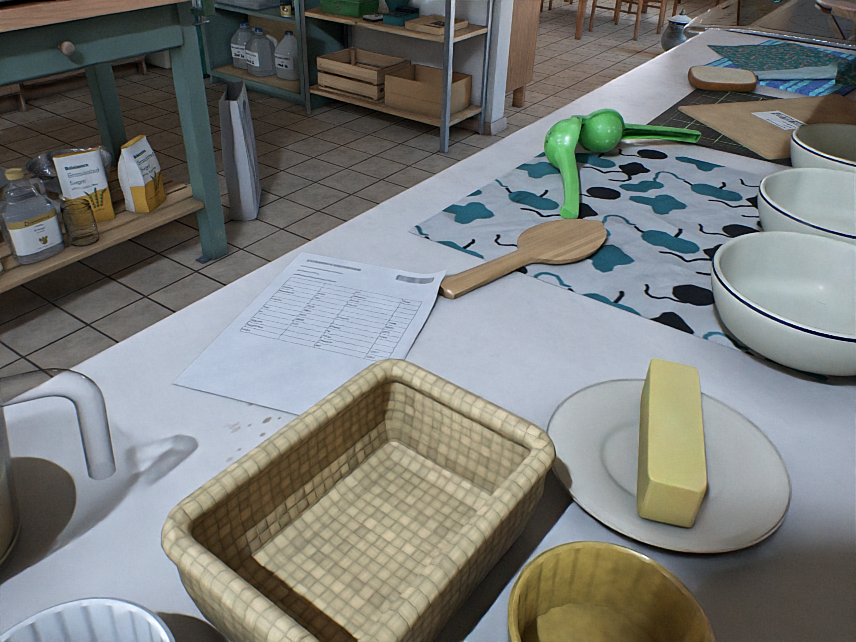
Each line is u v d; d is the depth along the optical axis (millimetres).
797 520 424
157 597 369
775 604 376
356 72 3545
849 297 594
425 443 438
